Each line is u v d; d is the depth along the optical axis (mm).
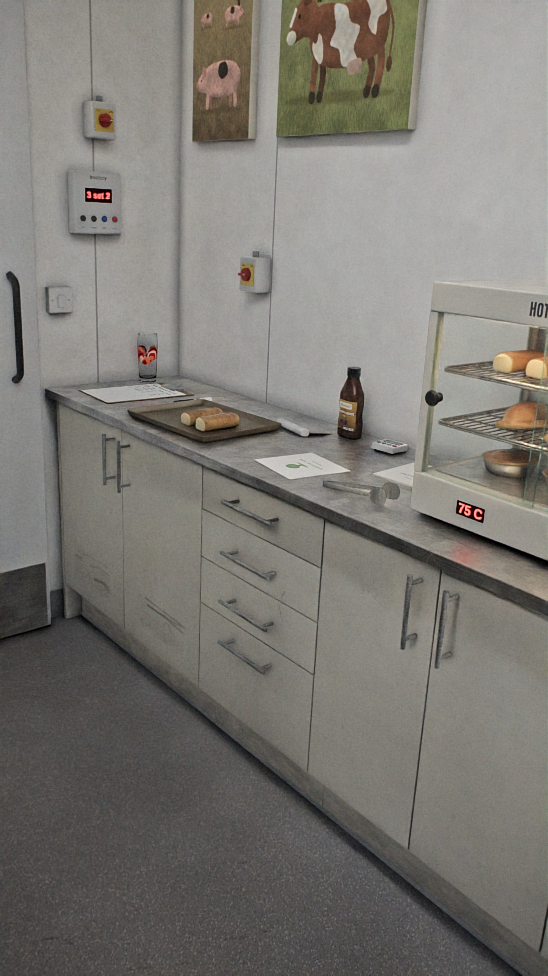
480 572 1534
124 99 2808
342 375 2541
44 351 2869
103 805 2196
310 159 2493
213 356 3048
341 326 2509
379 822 1938
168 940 1800
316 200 2502
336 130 2351
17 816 2142
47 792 2234
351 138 2353
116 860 2013
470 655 1638
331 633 1959
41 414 2845
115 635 3013
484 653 1609
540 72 1882
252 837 2108
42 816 2146
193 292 3079
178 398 2822
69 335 2913
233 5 2598
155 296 3090
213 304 2995
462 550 1629
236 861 2028
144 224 2982
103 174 2781
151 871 1985
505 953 1787
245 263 2716
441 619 1623
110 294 2971
